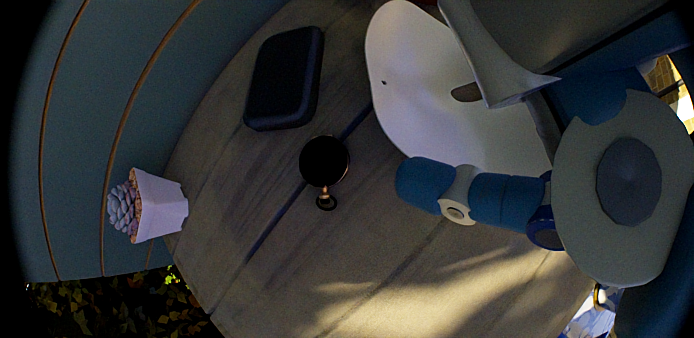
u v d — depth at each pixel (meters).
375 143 0.162
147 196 0.136
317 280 0.157
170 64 0.148
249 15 0.189
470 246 0.139
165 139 0.201
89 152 0.091
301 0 0.204
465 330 0.128
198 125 0.209
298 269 0.161
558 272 0.116
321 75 0.179
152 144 0.184
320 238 0.161
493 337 0.121
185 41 0.146
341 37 0.182
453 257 0.140
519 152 0.125
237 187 0.183
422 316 0.138
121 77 0.099
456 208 0.064
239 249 0.175
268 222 0.172
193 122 0.212
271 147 0.180
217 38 0.179
